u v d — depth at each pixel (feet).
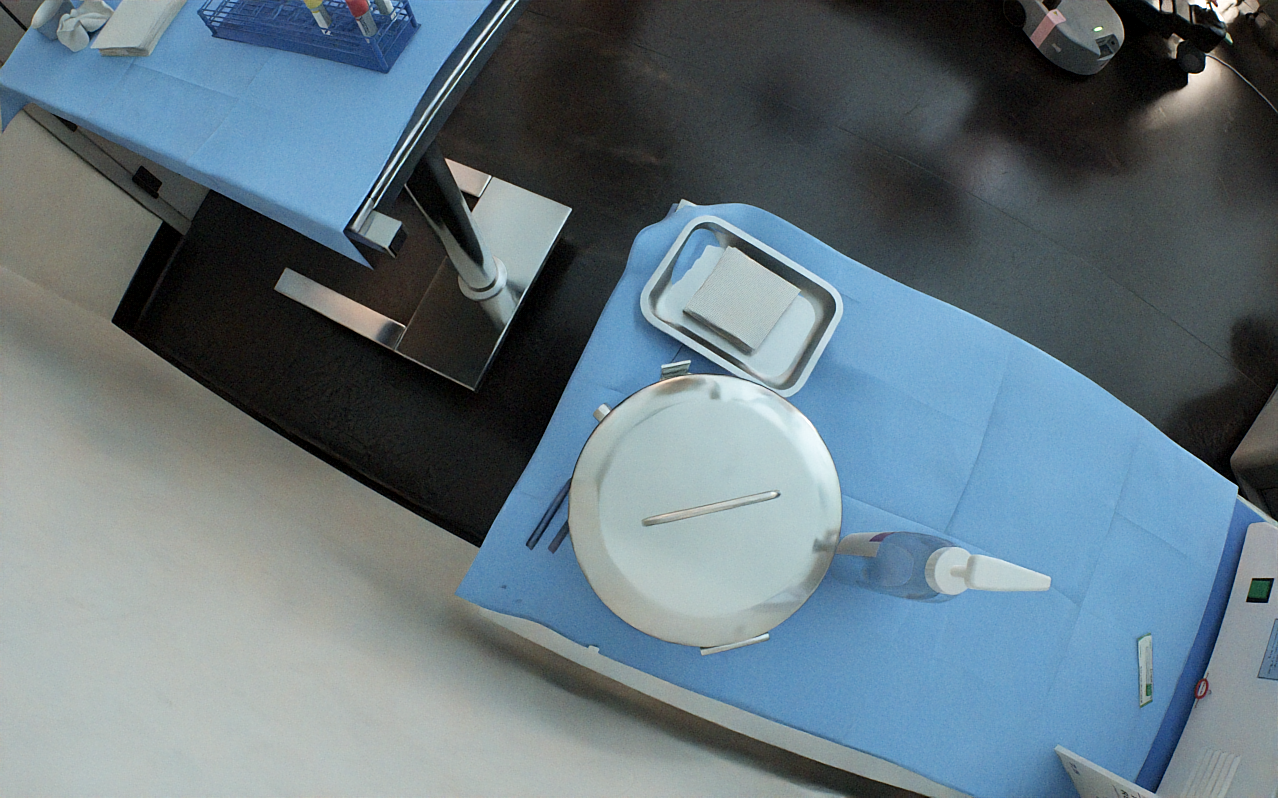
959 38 5.791
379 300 5.200
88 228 4.140
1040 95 5.693
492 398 5.063
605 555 1.587
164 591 1.117
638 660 2.013
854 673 2.006
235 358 5.102
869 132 5.534
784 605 1.575
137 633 0.892
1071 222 5.424
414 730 1.202
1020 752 1.939
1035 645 2.013
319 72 1.843
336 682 1.226
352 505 3.498
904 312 2.225
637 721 2.046
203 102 1.831
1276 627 1.638
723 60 5.652
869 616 2.041
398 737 1.132
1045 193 5.472
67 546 0.979
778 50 5.687
